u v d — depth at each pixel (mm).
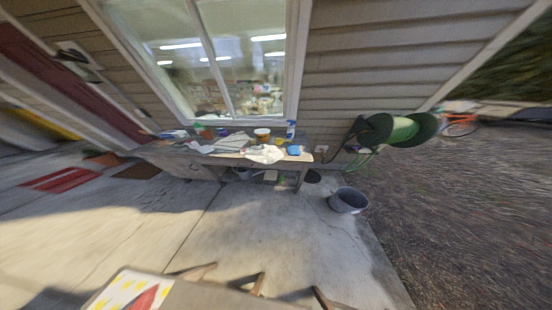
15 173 1822
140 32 1984
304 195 1289
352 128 1033
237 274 756
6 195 1422
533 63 3124
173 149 938
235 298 395
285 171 1418
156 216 1124
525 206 1108
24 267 820
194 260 825
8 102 2382
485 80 3743
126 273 457
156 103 1101
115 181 1587
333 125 1050
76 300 687
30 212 1205
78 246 923
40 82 1185
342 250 850
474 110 2899
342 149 1297
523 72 3263
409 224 994
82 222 1094
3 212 1214
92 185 1531
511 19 499
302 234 950
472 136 2530
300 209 1143
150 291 412
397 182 1417
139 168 1832
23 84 1115
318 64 706
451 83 696
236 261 814
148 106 1137
